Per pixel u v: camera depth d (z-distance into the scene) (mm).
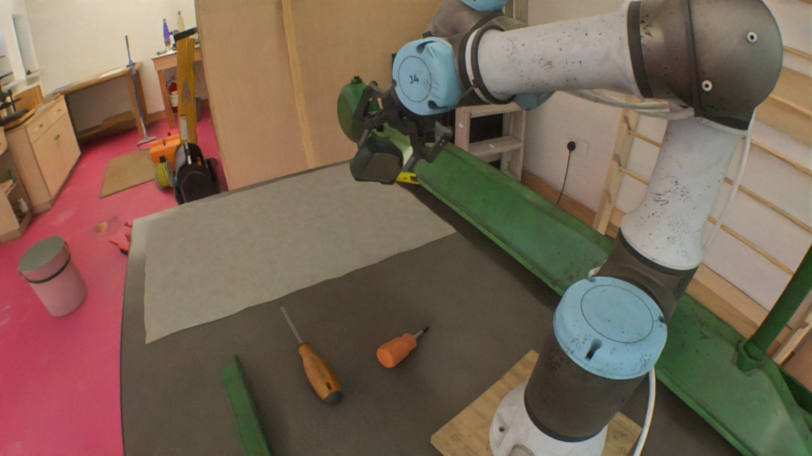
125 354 453
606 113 1826
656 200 278
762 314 1232
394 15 2061
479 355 484
